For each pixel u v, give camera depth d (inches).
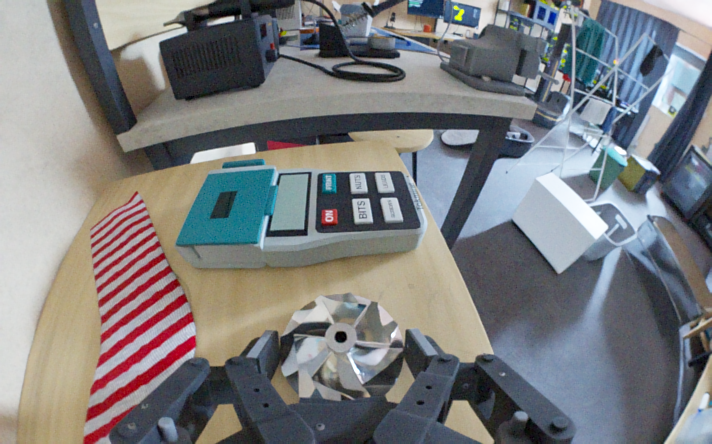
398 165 10.64
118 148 11.13
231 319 5.98
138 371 4.48
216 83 11.77
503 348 33.83
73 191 7.63
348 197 7.55
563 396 26.17
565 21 95.99
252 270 7.05
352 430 2.23
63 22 4.71
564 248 39.59
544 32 104.46
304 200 7.39
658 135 70.58
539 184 42.81
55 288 5.70
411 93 12.14
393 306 6.37
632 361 26.20
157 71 14.57
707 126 36.61
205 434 3.88
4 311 3.11
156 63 14.23
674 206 62.01
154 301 5.94
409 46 23.83
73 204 7.62
